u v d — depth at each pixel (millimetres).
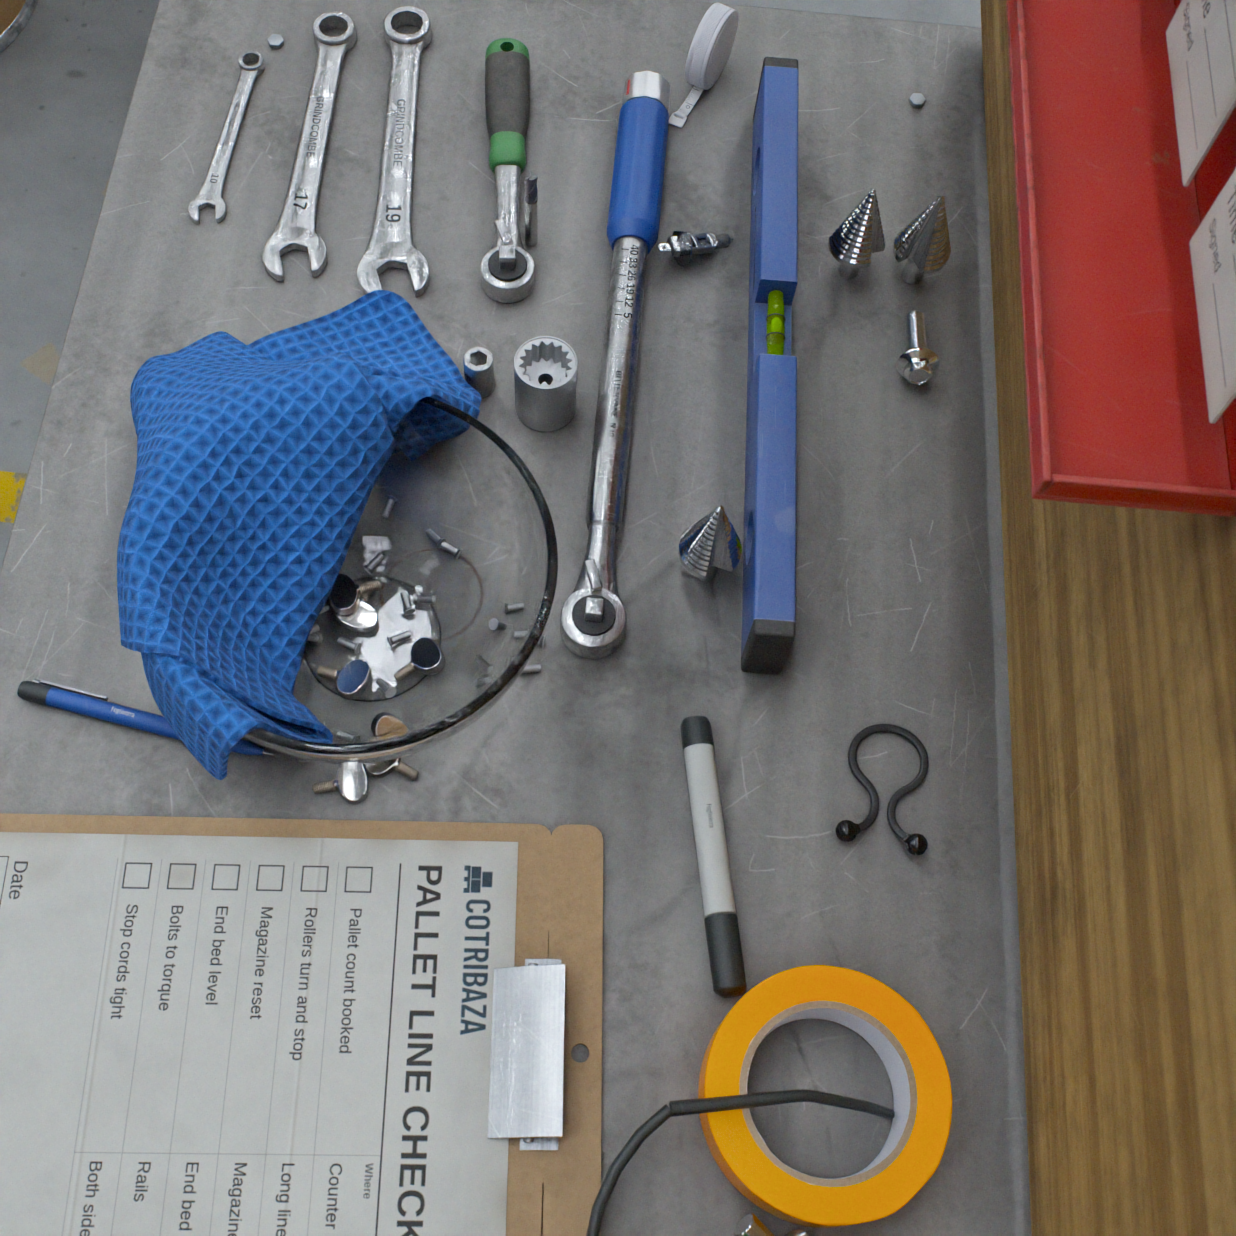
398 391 729
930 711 782
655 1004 712
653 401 856
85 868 723
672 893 735
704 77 928
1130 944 571
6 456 1788
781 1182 652
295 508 728
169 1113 678
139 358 852
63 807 739
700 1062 702
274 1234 659
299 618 743
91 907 716
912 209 924
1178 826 535
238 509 715
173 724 705
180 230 891
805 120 950
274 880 725
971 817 759
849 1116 695
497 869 733
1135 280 540
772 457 783
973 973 725
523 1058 688
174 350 855
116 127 2008
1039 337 513
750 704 779
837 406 860
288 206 894
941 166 939
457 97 945
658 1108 692
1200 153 501
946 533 828
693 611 801
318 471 725
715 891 721
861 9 2163
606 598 781
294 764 754
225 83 941
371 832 738
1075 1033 623
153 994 700
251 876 726
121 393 842
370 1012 701
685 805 755
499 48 933
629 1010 710
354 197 908
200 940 711
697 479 835
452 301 878
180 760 752
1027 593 748
